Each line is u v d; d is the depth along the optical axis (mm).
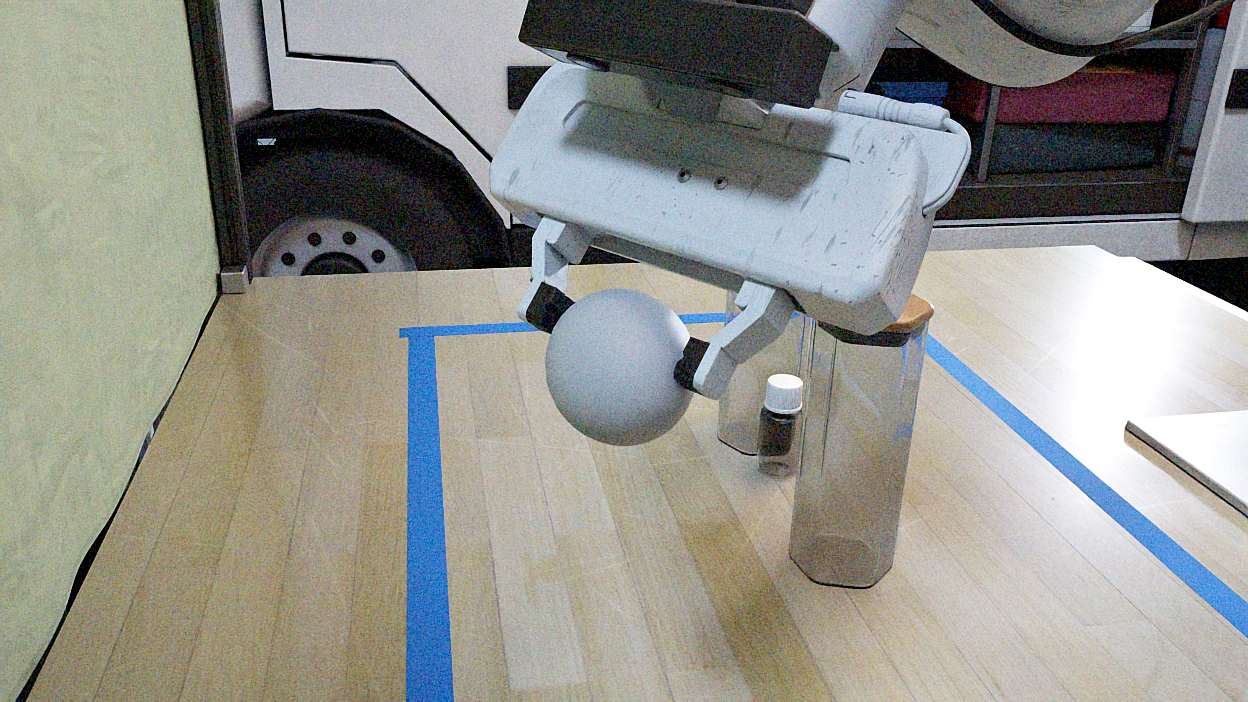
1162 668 660
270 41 2301
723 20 355
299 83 2347
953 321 1222
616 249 457
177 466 865
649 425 401
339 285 1286
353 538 773
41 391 679
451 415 964
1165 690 641
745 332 387
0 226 627
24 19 673
